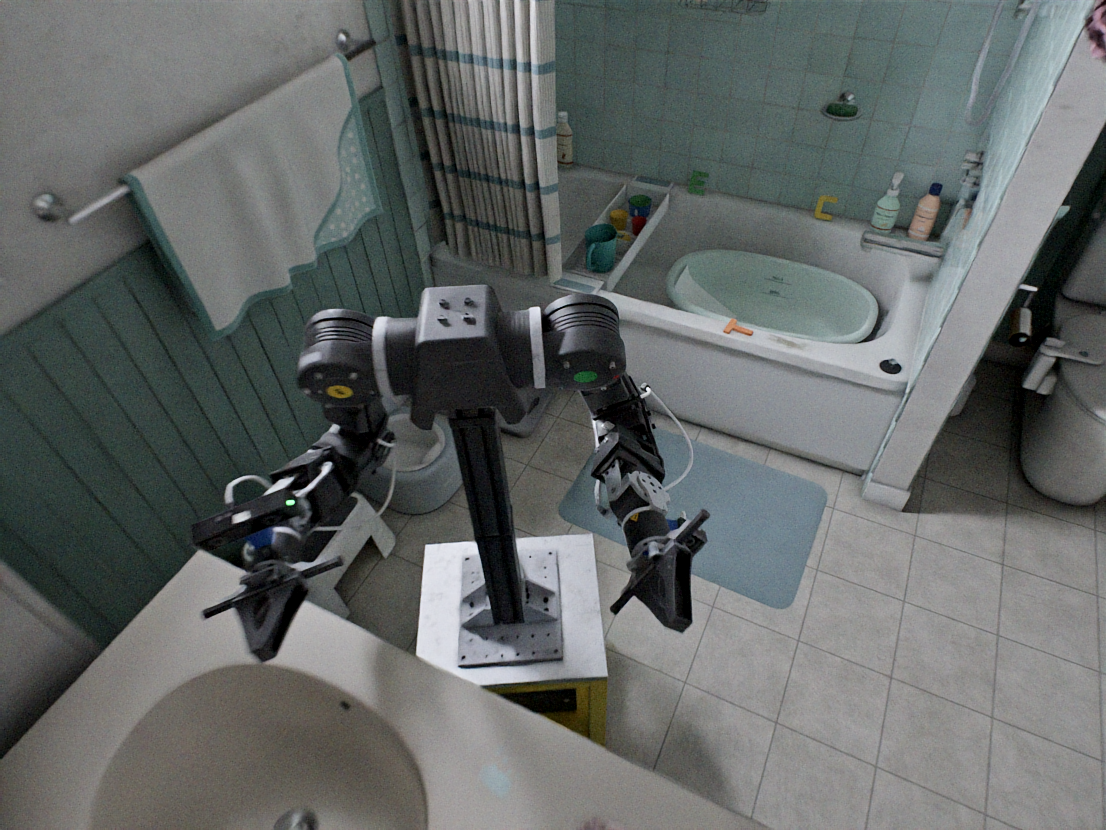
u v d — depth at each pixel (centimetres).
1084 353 184.4
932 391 178.0
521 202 199.3
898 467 199.7
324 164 164.2
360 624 191.5
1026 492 212.5
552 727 89.9
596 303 87.3
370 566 203.8
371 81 185.9
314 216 170.5
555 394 248.7
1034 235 142.7
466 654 134.2
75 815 85.1
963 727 167.4
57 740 91.2
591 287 216.3
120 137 130.5
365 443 105.9
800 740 166.8
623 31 230.2
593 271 231.6
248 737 103.6
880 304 230.7
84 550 149.2
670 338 211.8
